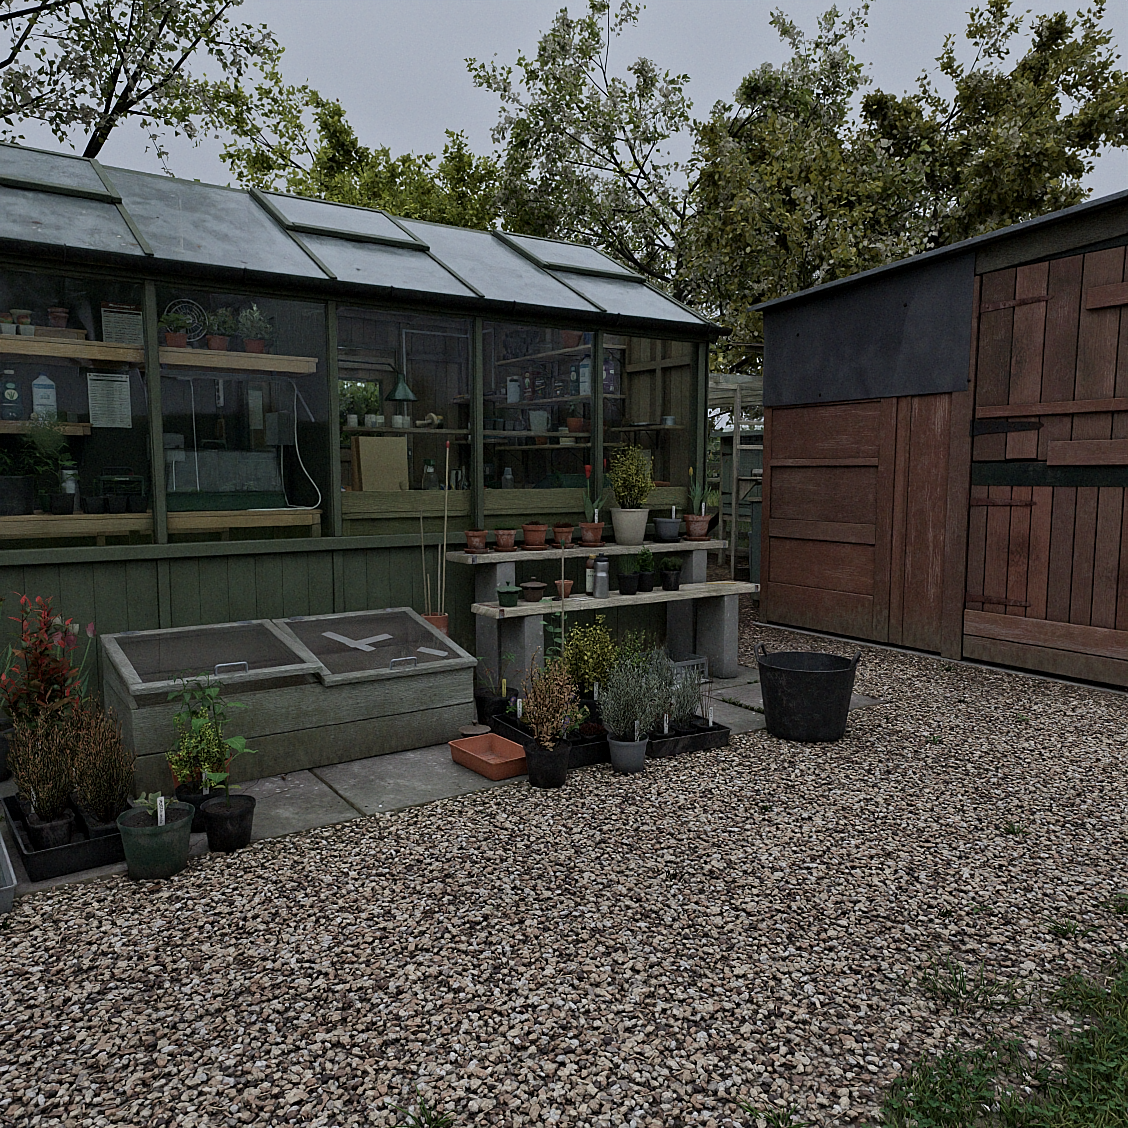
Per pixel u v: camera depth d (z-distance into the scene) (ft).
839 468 19.245
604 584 14.173
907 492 17.890
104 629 11.869
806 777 10.712
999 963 6.829
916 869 8.381
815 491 19.802
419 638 13.297
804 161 38.600
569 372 20.728
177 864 8.184
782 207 40.162
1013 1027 6.056
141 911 7.543
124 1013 6.128
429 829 9.132
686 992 6.409
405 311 13.731
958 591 17.080
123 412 17.581
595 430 15.850
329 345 13.110
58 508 11.788
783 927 7.246
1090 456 15.006
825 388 19.324
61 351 11.509
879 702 14.134
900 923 7.394
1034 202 37.635
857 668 16.523
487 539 14.747
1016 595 16.227
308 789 10.298
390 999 6.255
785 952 6.856
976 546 16.782
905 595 18.067
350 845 8.762
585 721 11.844
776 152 39.086
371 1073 5.523
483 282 21.201
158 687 9.878
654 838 9.031
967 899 7.755
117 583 11.905
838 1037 5.898
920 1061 5.631
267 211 15.042
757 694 14.602
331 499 13.350
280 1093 5.382
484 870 8.218
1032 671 16.295
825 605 19.693
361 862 8.396
